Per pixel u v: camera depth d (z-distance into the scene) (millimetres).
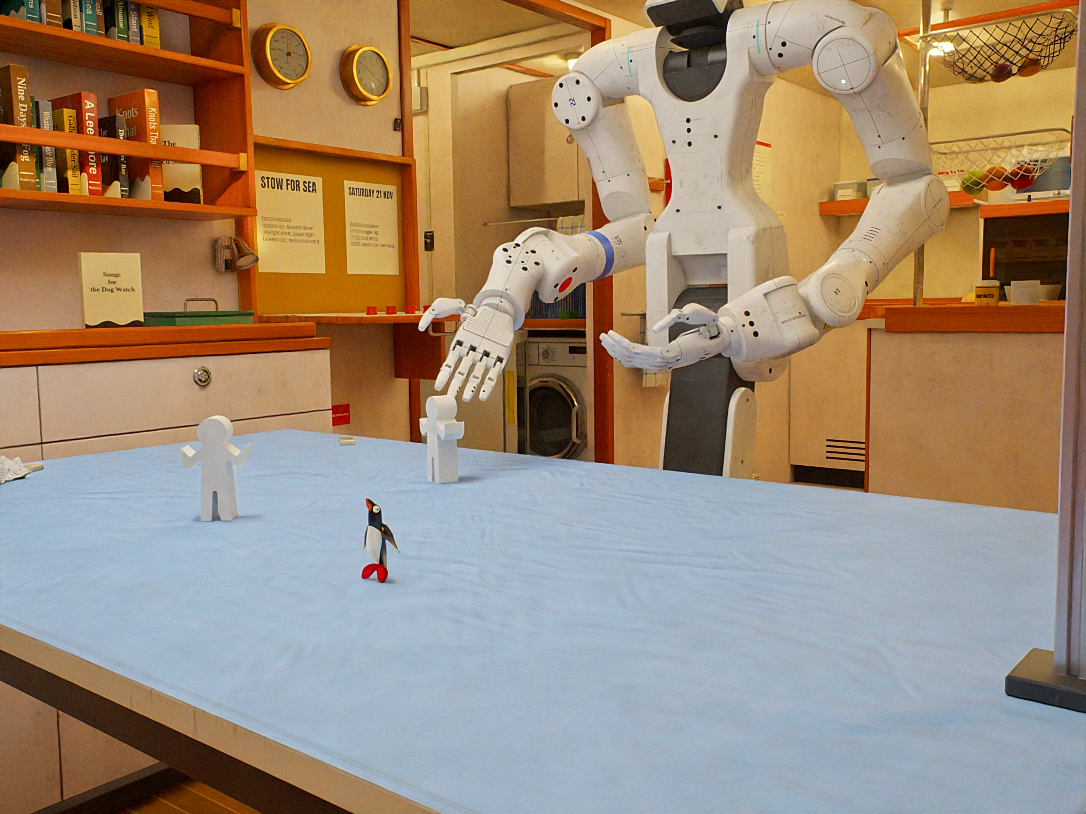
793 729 530
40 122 2036
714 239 1591
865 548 909
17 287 2148
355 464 1431
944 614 718
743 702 566
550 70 4699
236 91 2338
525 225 4815
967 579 806
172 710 590
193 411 1994
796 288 1362
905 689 583
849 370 5026
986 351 3046
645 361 1341
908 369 3194
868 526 996
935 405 3152
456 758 502
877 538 946
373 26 2888
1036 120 4976
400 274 3000
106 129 2186
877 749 506
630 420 4055
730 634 681
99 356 1833
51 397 1774
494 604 756
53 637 699
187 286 2461
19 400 1732
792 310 1341
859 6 1432
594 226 3874
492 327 1405
